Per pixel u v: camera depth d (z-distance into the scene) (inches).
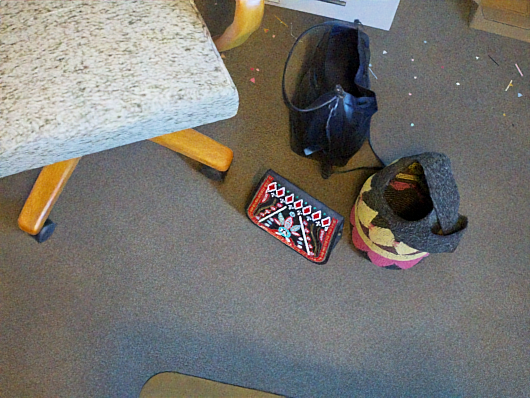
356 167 79.55
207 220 76.60
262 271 75.27
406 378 72.71
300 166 79.17
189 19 62.64
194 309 73.58
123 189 77.07
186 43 61.63
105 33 60.60
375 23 82.26
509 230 78.41
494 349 74.17
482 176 80.21
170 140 73.87
